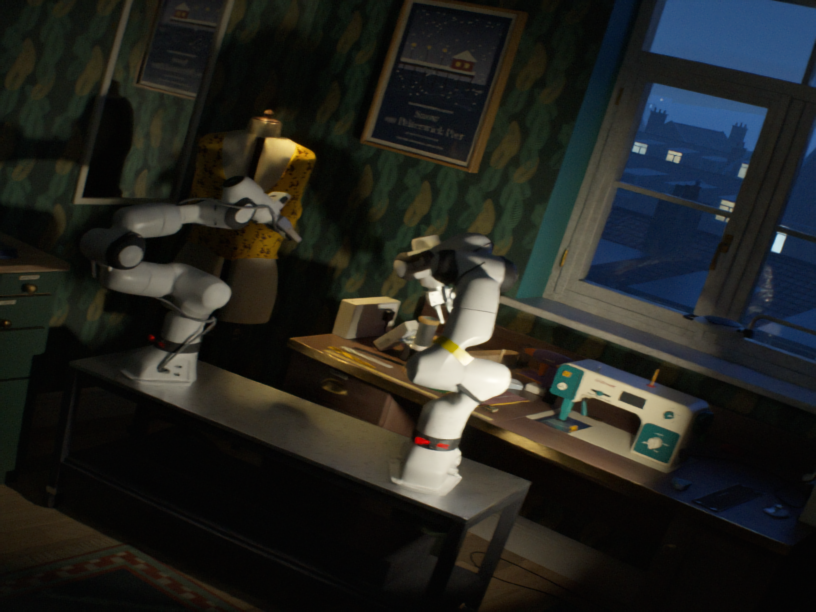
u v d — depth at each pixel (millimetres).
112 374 3120
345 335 3466
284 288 4244
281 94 4116
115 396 4138
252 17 3837
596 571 3500
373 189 3948
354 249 4022
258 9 3840
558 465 2984
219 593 3022
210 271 3561
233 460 3292
